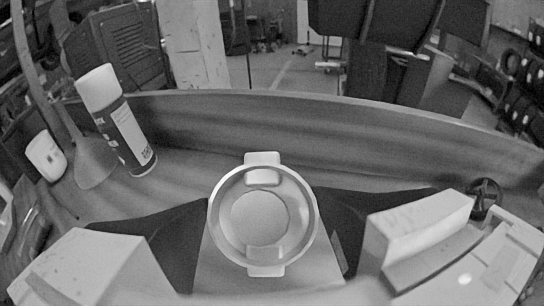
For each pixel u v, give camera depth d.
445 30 0.563
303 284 0.165
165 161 0.314
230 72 3.229
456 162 0.206
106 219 0.216
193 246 0.071
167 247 0.051
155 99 0.268
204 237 0.209
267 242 0.079
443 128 0.181
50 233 0.167
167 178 0.283
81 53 0.464
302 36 4.853
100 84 0.174
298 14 4.413
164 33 0.313
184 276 0.055
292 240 0.103
